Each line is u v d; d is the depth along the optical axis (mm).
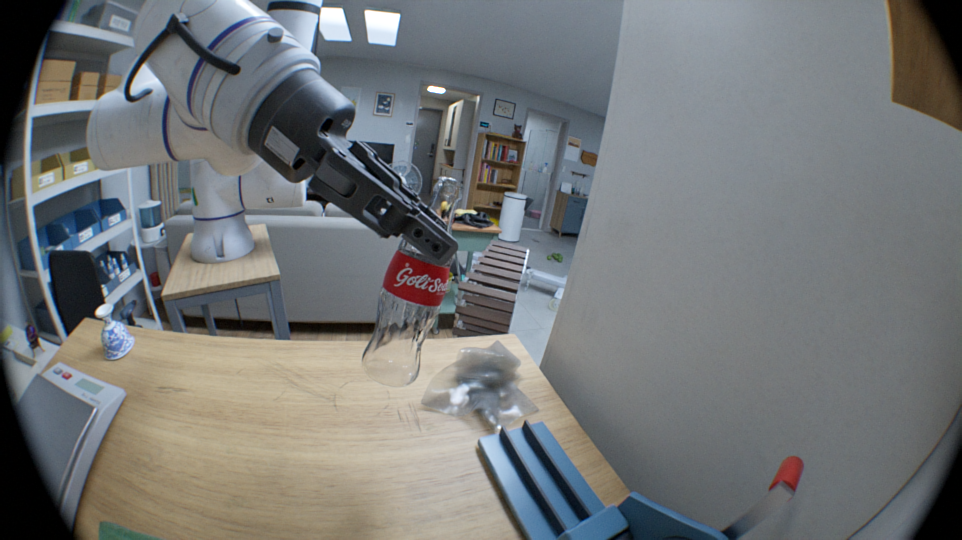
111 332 183
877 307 88
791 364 161
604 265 408
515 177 4503
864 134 88
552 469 270
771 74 160
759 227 201
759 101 181
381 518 203
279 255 1311
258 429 243
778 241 183
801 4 95
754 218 206
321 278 1451
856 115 90
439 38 2420
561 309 507
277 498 180
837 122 110
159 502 89
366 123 3571
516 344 536
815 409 127
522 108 4268
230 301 1268
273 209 1329
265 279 542
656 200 321
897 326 67
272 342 387
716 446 214
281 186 586
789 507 112
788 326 169
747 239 214
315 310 1503
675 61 267
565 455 299
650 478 284
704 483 213
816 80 118
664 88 291
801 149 151
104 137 93
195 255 496
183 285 406
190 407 216
